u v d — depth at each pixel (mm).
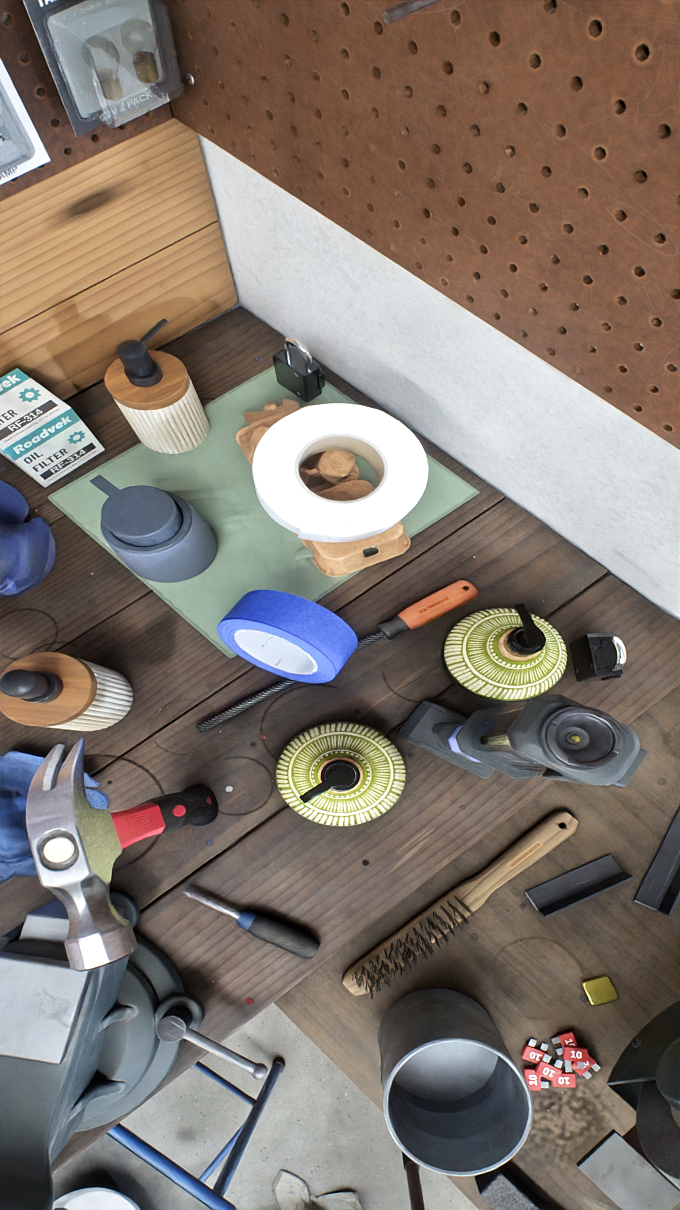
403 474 647
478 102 364
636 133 320
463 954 630
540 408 586
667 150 316
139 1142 957
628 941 633
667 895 638
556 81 326
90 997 484
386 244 514
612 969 625
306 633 579
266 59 448
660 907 636
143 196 625
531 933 635
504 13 318
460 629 645
